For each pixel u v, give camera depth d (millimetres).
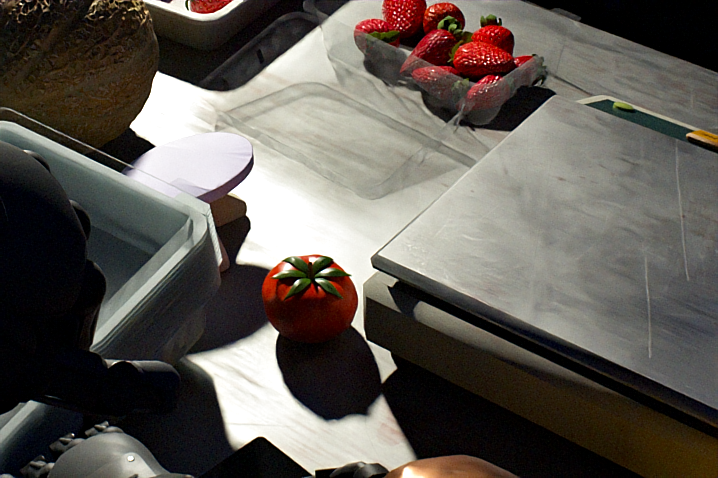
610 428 935
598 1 3031
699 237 1009
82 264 429
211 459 987
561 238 1014
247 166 1130
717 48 2888
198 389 1035
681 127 1175
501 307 965
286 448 992
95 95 1167
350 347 1061
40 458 886
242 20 1365
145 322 974
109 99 1174
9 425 910
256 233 1159
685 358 924
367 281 1025
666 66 1307
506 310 963
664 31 2931
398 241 1018
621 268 989
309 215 1173
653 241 1008
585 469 968
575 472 966
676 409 919
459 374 996
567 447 983
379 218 1167
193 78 1322
